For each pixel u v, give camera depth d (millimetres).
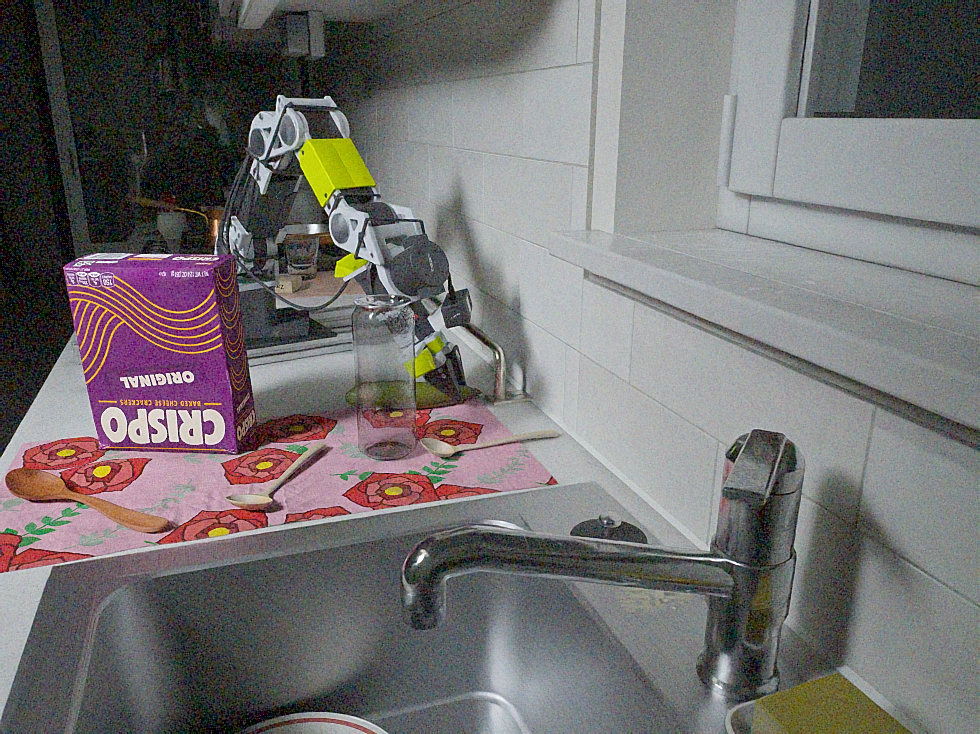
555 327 940
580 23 803
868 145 601
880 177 593
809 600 559
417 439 902
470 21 1120
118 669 610
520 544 423
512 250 1051
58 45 3299
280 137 993
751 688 499
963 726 446
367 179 989
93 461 840
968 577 433
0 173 6035
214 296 791
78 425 939
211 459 845
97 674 553
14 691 504
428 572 406
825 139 642
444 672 749
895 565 482
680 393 693
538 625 686
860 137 608
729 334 630
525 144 973
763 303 500
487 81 1078
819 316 468
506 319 1100
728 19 769
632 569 450
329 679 710
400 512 733
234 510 739
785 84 684
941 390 377
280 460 843
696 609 592
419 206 1499
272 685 693
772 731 424
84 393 1046
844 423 510
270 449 871
